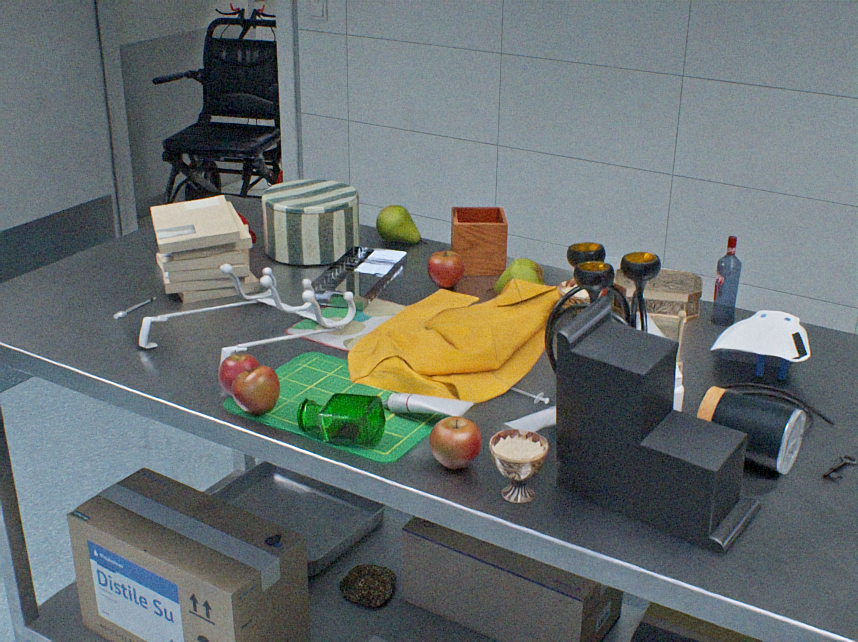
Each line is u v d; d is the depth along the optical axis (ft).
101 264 6.757
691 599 3.940
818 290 10.318
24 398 11.245
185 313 5.800
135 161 16.119
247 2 17.443
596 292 4.959
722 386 5.329
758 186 10.269
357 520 8.090
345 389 5.265
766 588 3.917
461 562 6.832
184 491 6.850
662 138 10.605
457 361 5.374
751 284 10.655
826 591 3.902
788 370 5.517
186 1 16.268
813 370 5.520
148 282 6.497
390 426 4.944
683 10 10.049
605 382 4.101
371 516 7.865
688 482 4.051
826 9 9.385
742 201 10.404
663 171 10.722
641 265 4.954
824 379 5.429
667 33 10.207
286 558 6.306
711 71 10.115
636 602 8.366
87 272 6.633
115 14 14.553
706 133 10.353
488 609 6.844
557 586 6.488
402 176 12.412
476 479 4.565
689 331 5.937
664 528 4.227
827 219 10.033
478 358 5.391
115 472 9.976
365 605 7.191
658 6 10.160
